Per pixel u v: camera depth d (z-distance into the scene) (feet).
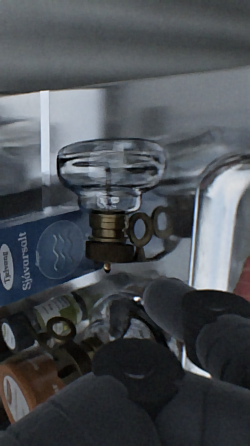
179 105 0.852
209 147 0.803
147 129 0.949
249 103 0.712
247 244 0.750
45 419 0.238
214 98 0.773
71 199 1.315
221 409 0.225
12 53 1.468
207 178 0.760
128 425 0.233
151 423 0.239
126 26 1.712
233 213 0.764
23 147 1.352
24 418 0.251
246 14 2.292
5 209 1.374
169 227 0.941
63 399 0.256
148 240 0.980
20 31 1.458
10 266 1.072
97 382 0.263
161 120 0.904
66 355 0.952
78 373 0.919
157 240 0.985
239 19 2.279
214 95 0.772
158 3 1.862
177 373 0.260
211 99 0.780
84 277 1.328
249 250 0.749
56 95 1.285
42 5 1.453
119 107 1.024
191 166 0.852
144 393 0.247
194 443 0.223
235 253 0.777
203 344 0.378
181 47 2.029
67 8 1.520
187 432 0.227
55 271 1.167
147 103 0.934
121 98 1.011
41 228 1.118
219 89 0.760
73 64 1.604
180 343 0.976
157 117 0.914
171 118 0.878
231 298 0.417
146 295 0.499
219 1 2.076
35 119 1.351
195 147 0.834
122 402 0.244
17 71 1.449
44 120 1.361
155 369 0.268
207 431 0.221
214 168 0.741
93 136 1.145
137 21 1.738
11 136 1.312
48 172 1.418
